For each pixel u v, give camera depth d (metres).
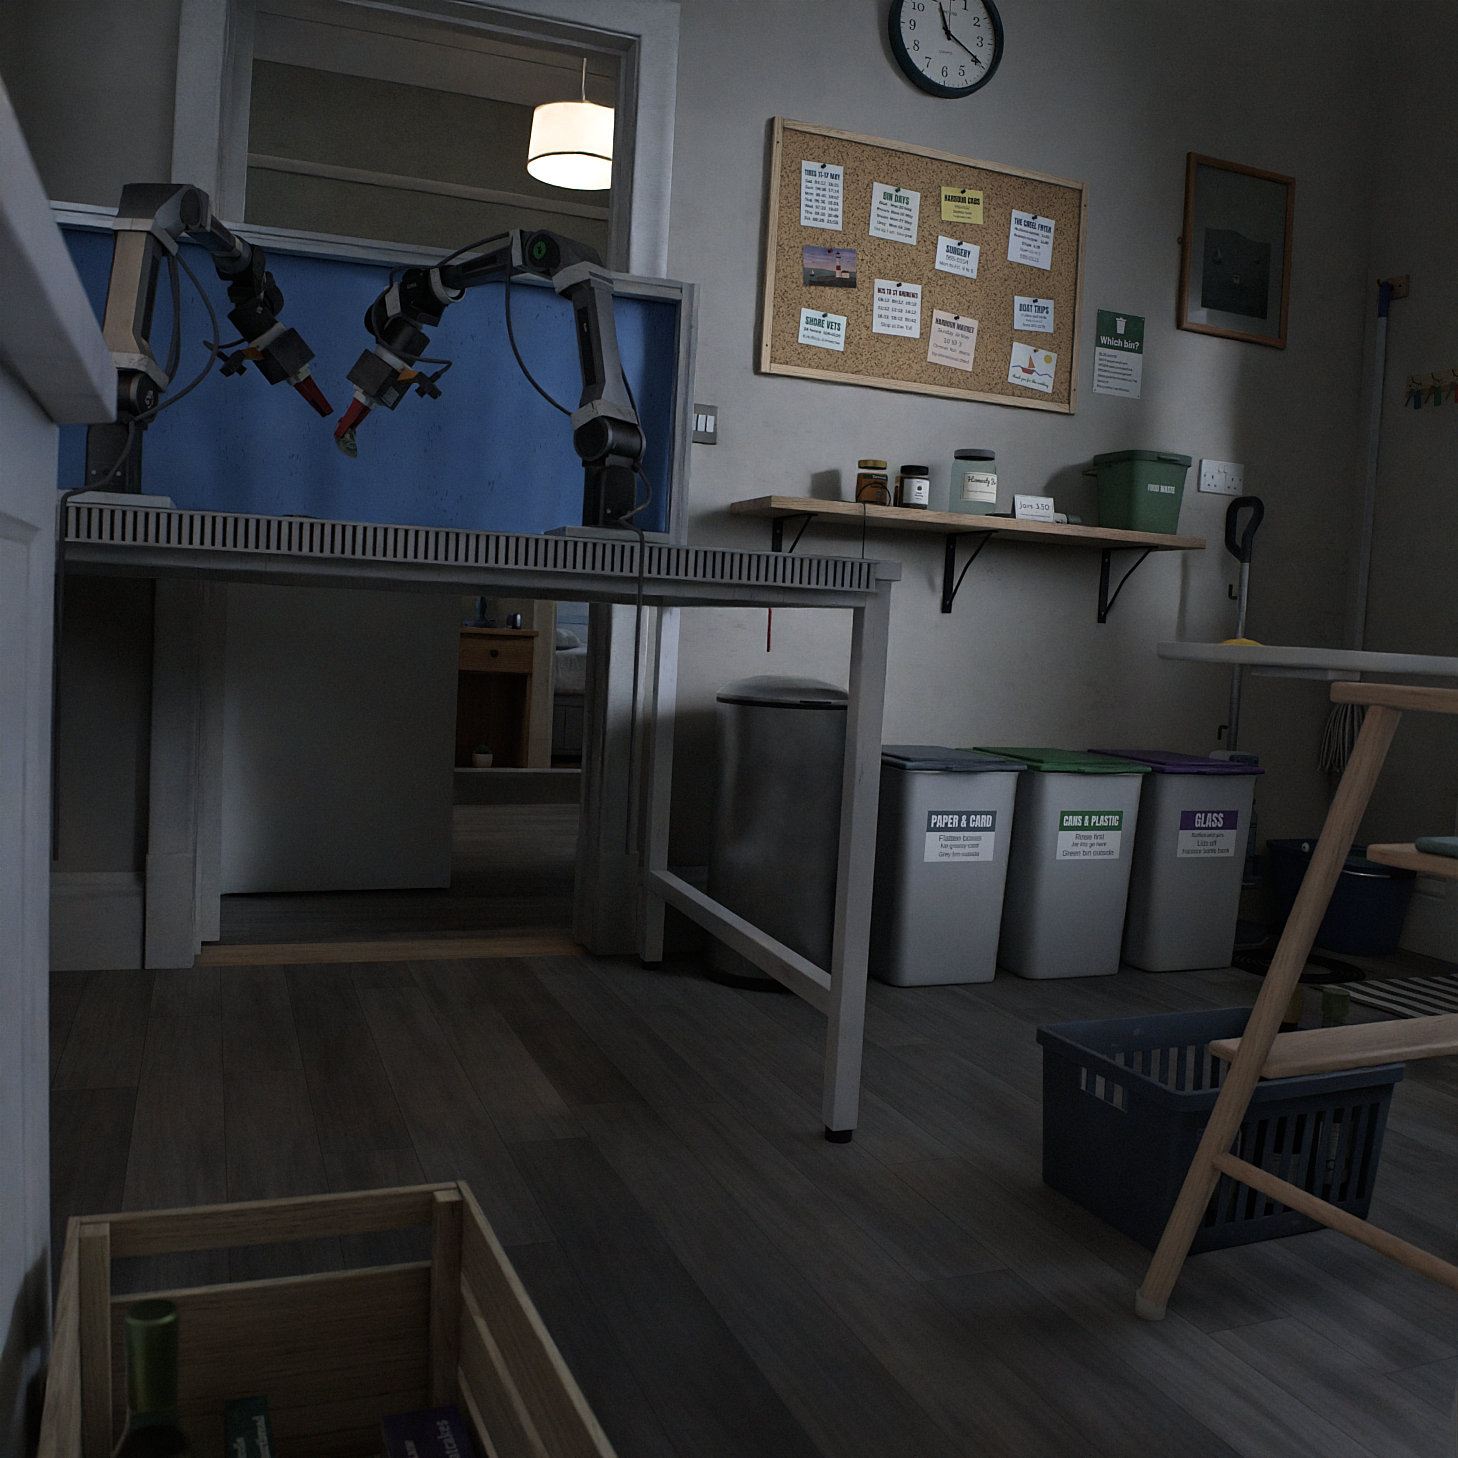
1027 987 2.907
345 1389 1.117
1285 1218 1.680
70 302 0.656
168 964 2.664
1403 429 3.547
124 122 2.527
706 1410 1.249
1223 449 3.529
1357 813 1.329
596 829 2.994
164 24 2.535
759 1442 1.202
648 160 2.893
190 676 2.649
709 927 2.483
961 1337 1.408
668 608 2.831
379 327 2.044
